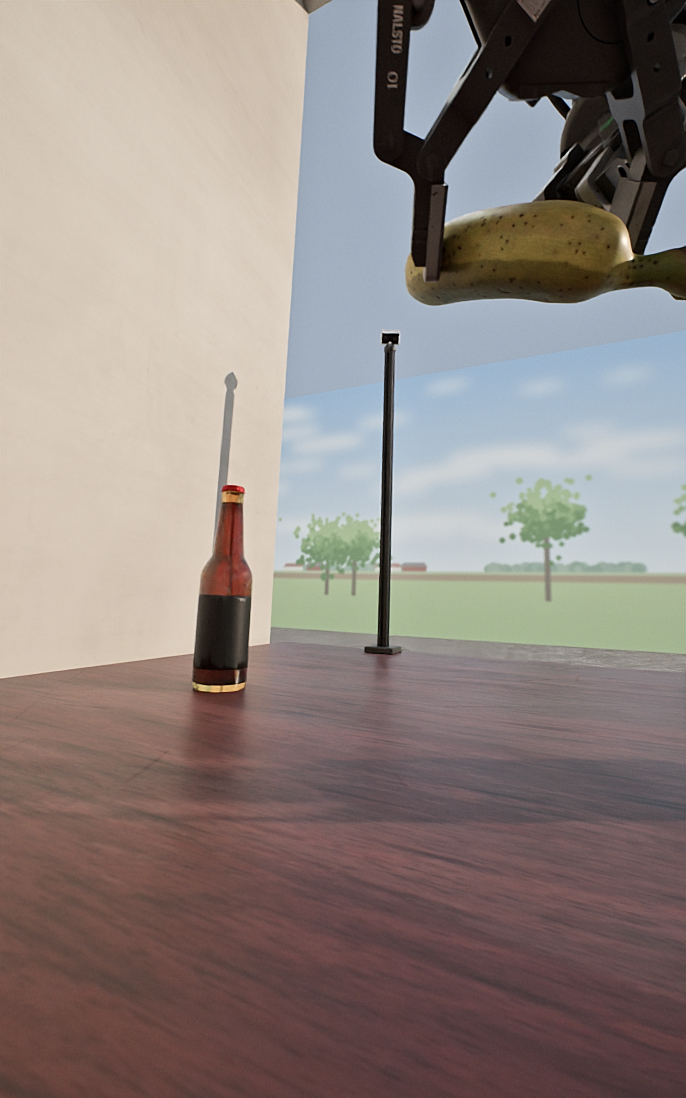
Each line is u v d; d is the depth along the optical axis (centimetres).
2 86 58.4
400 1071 10.2
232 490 53.8
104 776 25.7
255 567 105.2
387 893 16.4
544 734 37.3
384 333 101.8
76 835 19.5
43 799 22.6
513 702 49.2
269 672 63.3
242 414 102.5
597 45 15.6
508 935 14.5
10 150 59.1
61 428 64.3
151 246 79.9
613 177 20.8
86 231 68.6
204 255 92.3
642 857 19.3
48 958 13.0
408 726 38.6
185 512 85.8
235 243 101.7
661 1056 10.7
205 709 41.7
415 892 16.5
